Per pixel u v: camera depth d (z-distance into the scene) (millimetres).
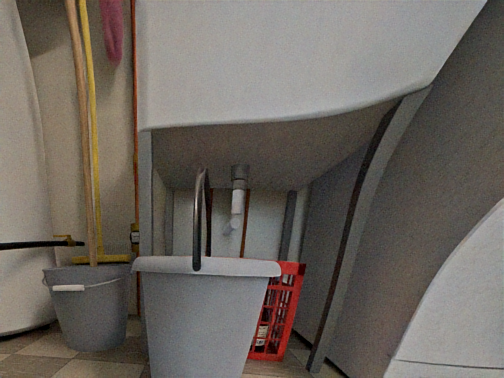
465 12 279
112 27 568
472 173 278
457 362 346
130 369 598
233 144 432
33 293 789
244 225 832
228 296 338
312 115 323
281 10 288
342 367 543
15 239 672
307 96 313
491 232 264
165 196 858
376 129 354
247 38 300
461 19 281
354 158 473
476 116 292
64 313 642
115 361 643
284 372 578
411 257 334
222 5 294
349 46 291
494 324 309
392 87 299
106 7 556
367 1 280
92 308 622
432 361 355
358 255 475
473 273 284
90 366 617
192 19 303
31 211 686
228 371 426
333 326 504
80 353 699
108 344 710
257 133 379
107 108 718
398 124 314
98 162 830
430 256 304
